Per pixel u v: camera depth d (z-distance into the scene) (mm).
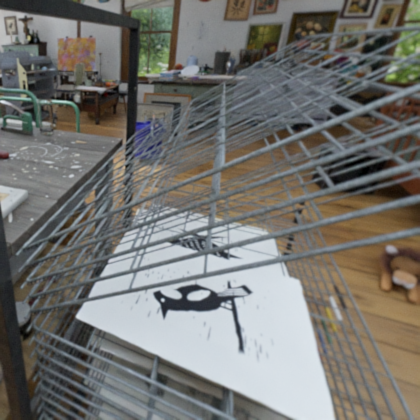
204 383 496
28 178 824
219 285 572
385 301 1324
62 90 4926
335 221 241
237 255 698
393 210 2032
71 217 2000
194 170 2711
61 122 4470
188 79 3339
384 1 3795
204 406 383
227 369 425
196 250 717
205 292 556
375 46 3964
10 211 653
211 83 3063
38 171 869
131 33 917
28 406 564
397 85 4127
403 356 1093
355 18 3950
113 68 5672
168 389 402
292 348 453
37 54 5866
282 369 424
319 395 392
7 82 3766
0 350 488
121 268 618
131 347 556
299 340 465
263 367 427
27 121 1197
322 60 4159
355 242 242
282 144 238
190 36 4906
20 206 681
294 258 266
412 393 979
